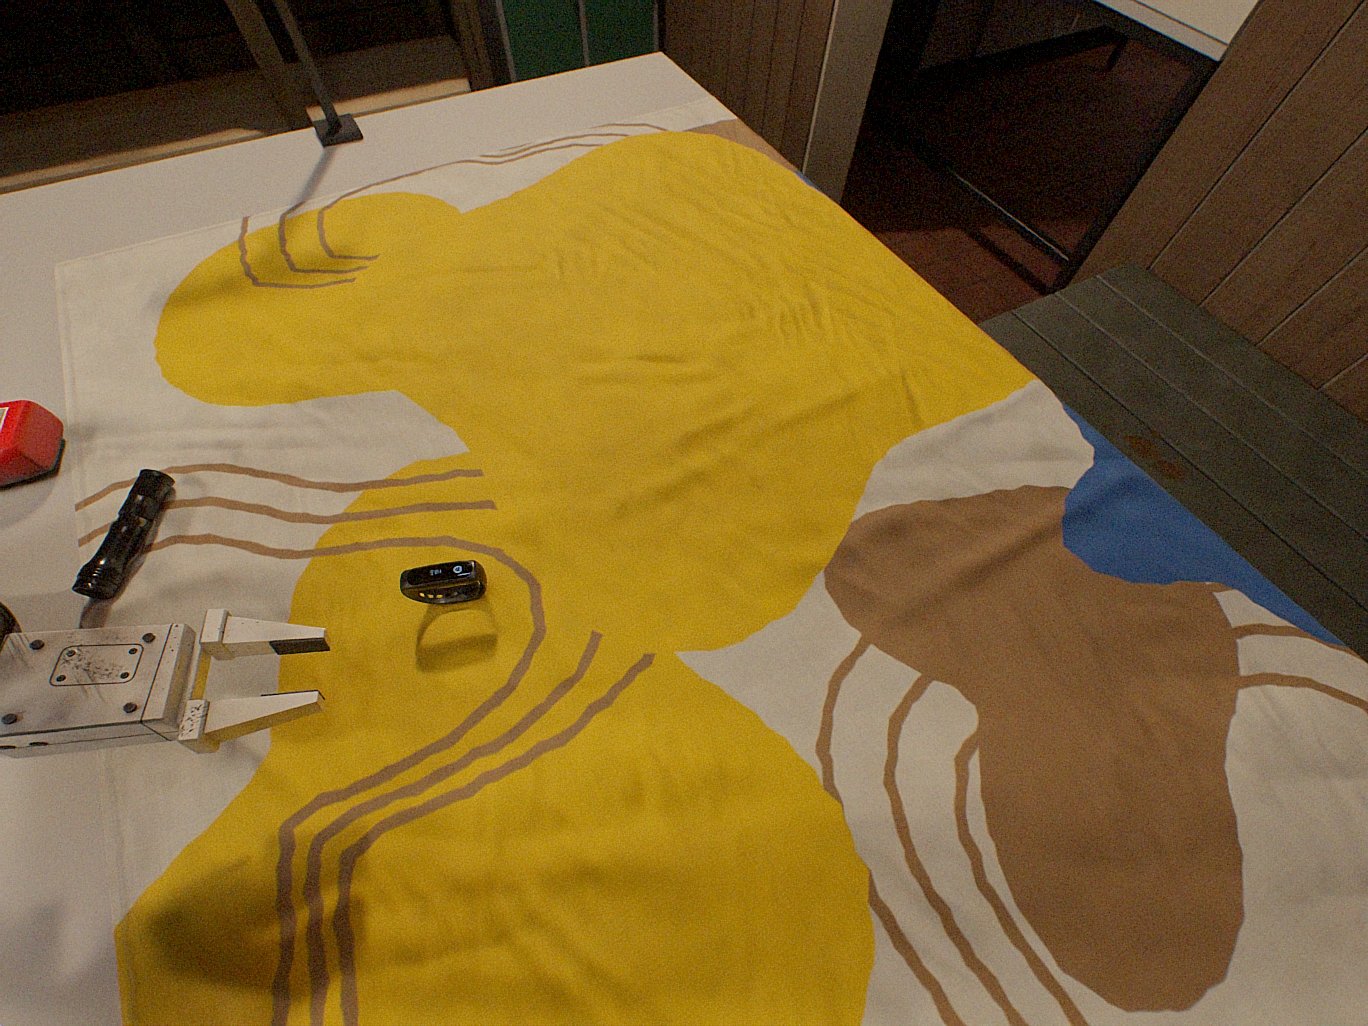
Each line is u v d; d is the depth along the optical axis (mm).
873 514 587
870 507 592
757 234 808
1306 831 456
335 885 419
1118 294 1095
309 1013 384
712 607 533
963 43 2532
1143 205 1133
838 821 449
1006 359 699
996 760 475
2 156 1736
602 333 703
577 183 855
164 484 561
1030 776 470
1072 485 613
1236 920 425
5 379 642
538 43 2063
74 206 795
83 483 578
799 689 499
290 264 748
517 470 601
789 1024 388
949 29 2448
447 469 599
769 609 534
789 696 495
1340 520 858
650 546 562
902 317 733
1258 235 1005
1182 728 492
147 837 430
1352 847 451
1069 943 415
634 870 429
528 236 791
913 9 2435
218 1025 379
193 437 610
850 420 648
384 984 392
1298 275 982
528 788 454
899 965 406
